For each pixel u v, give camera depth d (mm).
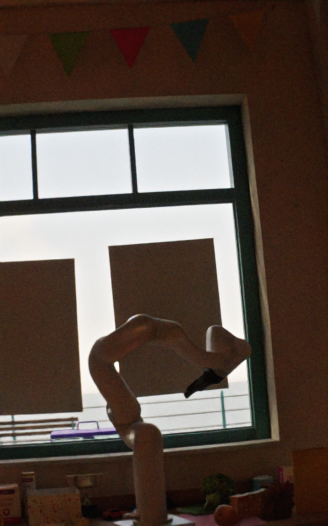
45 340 3122
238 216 3251
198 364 2533
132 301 3182
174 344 2530
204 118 3299
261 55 3227
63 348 3125
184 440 3092
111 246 3206
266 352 3140
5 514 2672
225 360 2524
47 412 3080
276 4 3272
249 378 3177
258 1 3265
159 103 3231
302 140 3188
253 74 3209
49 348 3119
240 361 2598
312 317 3083
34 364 3103
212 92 3177
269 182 3146
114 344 2416
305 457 2485
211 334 2578
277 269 3096
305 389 3037
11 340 3107
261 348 3180
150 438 2460
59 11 3162
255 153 3158
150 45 3180
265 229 3115
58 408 3087
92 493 2891
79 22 3163
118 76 3145
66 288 3161
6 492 2686
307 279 3103
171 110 3289
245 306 3199
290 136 3185
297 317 3076
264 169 3152
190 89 3169
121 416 2474
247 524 2376
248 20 3198
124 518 2448
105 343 2414
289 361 3047
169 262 3222
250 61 3217
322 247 3130
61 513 2510
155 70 3166
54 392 3095
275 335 3056
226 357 2523
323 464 2478
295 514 2466
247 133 3230
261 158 3157
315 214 3147
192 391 2682
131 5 3199
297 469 2485
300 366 3048
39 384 3093
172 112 3288
